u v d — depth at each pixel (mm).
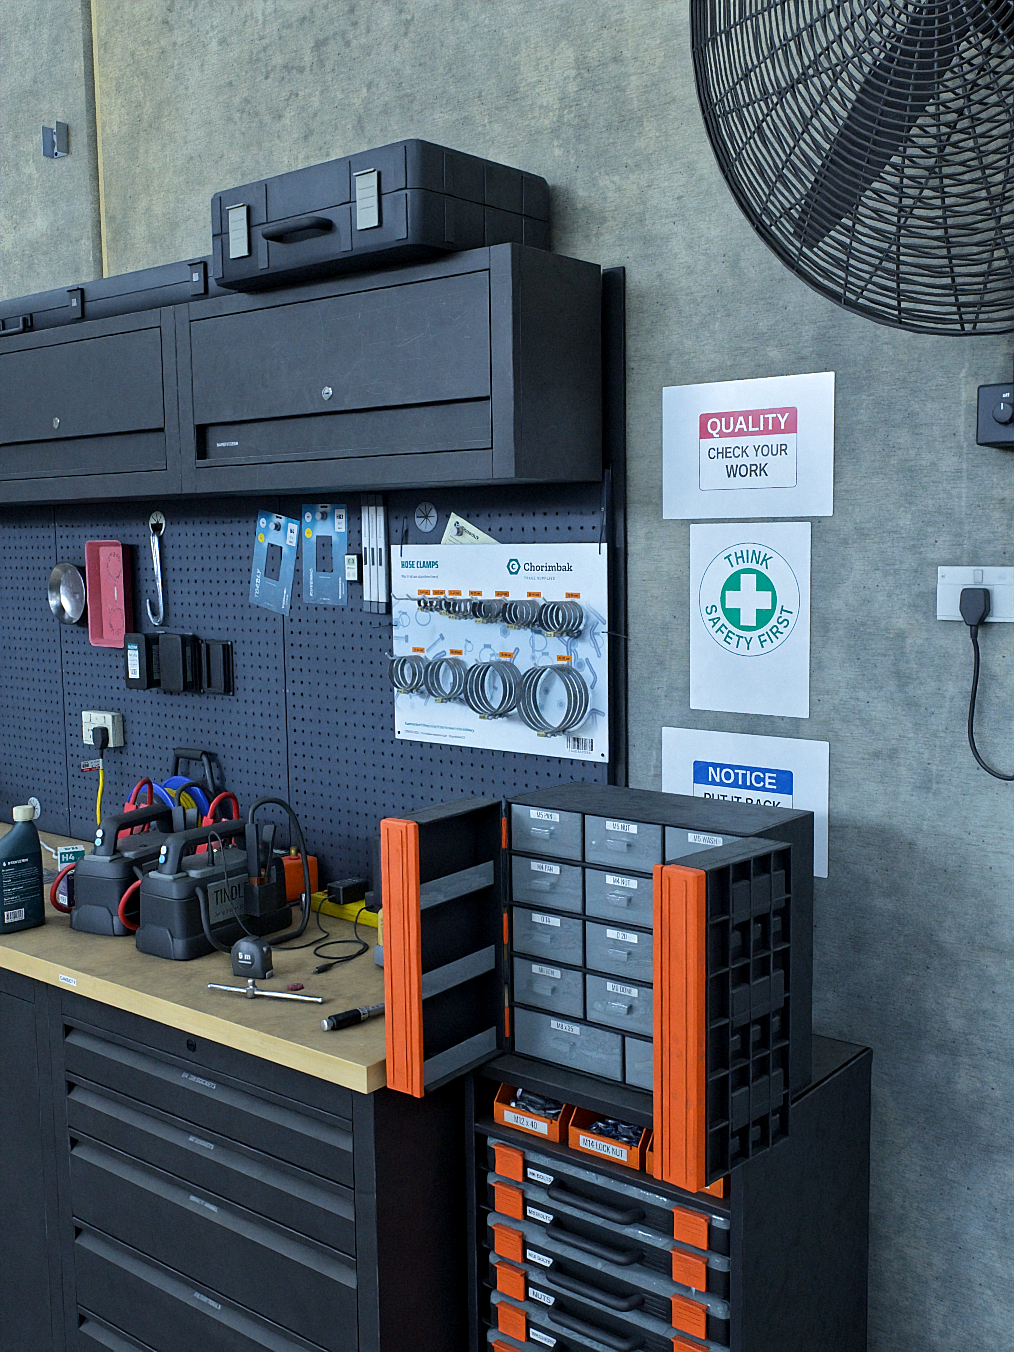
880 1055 2031
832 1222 1904
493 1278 1989
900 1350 2055
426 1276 1971
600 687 2247
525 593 2328
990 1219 1946
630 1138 1873
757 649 2096
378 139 2495
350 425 2264
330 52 2551
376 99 2489
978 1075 1938
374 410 2226
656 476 2185
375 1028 1985
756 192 1627
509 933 1950
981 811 1900
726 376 2089
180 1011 2096
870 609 1976
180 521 2914
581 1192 1866
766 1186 1739
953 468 1880
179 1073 2158
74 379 2704
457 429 2117
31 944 2422
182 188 2855
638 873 1797
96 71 3028
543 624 2240
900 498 1932
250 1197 2053
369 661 2592
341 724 2657
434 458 2122
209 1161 2110
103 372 2641
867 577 1974
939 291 1870
